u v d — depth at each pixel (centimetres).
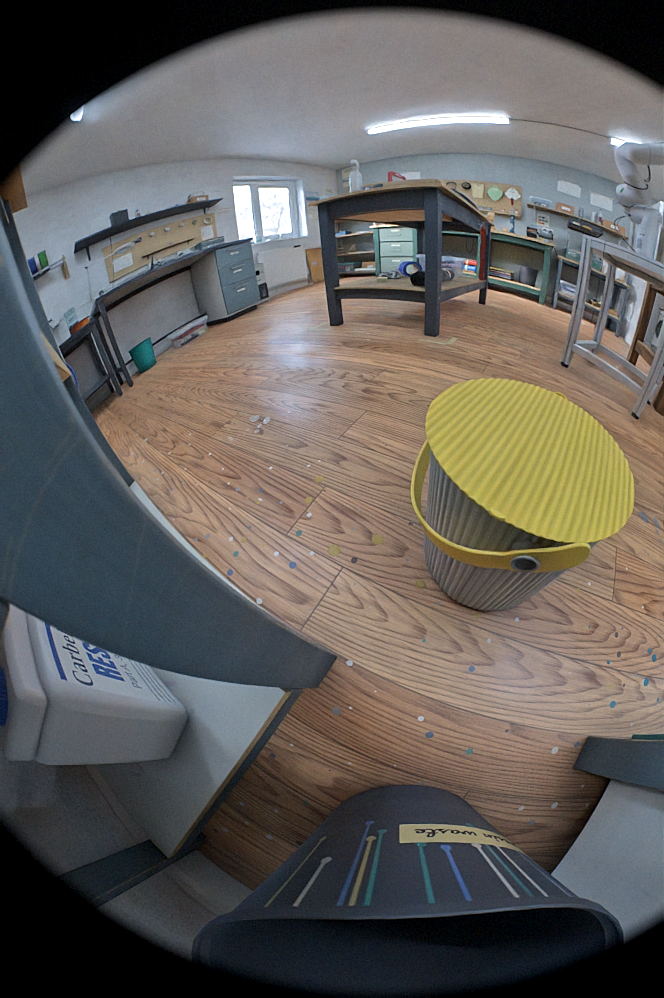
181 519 52.5
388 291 99.9
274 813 17.3
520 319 148.4
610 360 119.8
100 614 5.1
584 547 18.5
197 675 10.8
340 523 51.1
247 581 44.1
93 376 114.4
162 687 19.3
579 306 70.6
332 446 63.8
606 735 21.6
